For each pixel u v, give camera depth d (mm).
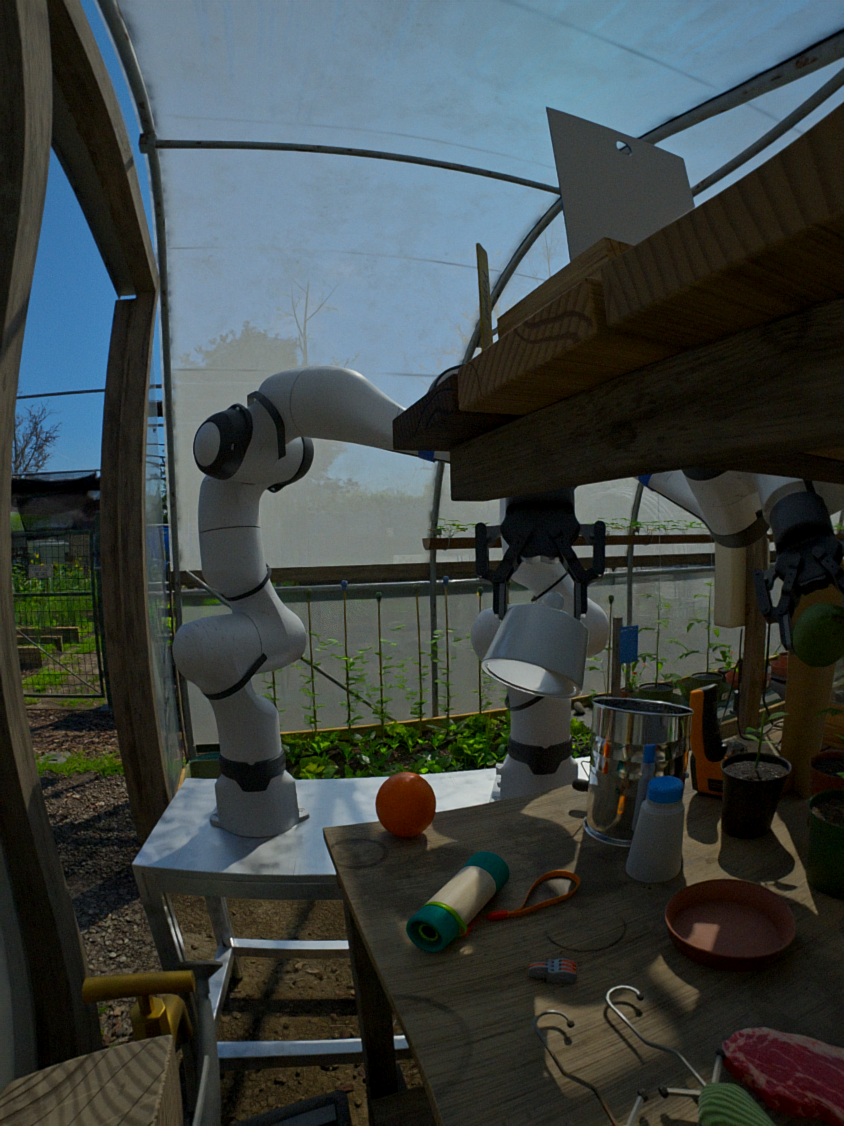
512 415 237
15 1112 171
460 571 2928
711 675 2664
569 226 238
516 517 597
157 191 1278
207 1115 507
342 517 2672
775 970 327
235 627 883
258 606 929
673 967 351
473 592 2985
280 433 820
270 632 927
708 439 134
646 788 566
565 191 238
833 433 97
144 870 736
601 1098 243
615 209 247
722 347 125
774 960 333
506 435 246
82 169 924
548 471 214
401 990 360
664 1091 244
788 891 417
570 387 186
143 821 1650
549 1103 249
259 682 2662
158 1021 259
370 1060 614
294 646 968
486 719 2730
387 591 2843
